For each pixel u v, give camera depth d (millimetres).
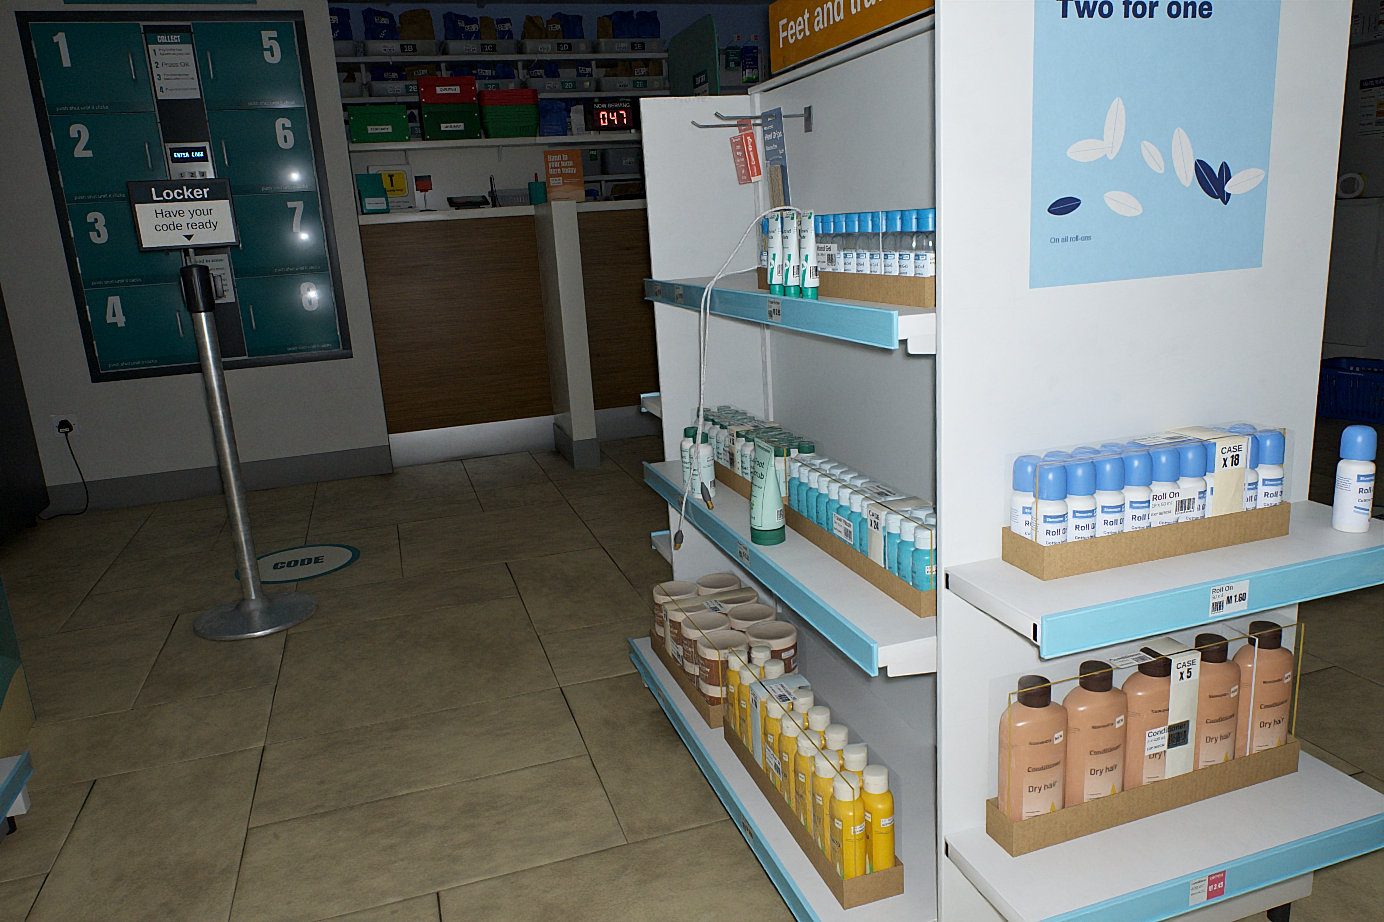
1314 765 1190
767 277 1344
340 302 4104
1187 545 1016
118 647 2566
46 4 3583
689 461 1741
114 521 3801
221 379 2542
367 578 2973
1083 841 1077
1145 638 1135
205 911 1515
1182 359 1067
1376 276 4626
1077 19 942
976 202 950
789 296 1292
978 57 919
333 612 2716
